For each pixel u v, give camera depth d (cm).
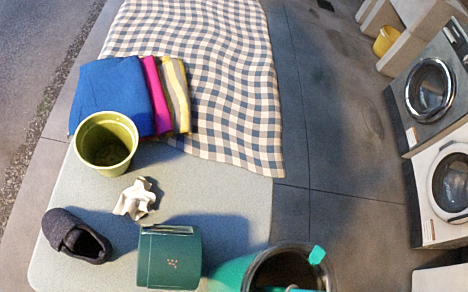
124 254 37.3
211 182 42.1
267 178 41.9
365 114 148.2
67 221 34.3
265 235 37.5
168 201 40.9
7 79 170.4
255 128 46.4
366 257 105.6
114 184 42.5
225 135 45.9
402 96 132.3
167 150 45.0
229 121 47.2
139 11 63.1
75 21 196.1
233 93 50.2
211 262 36.2
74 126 46.2
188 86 51.1
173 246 29.6
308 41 181.5
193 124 47.1
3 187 133.8
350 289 99.1
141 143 45.8
